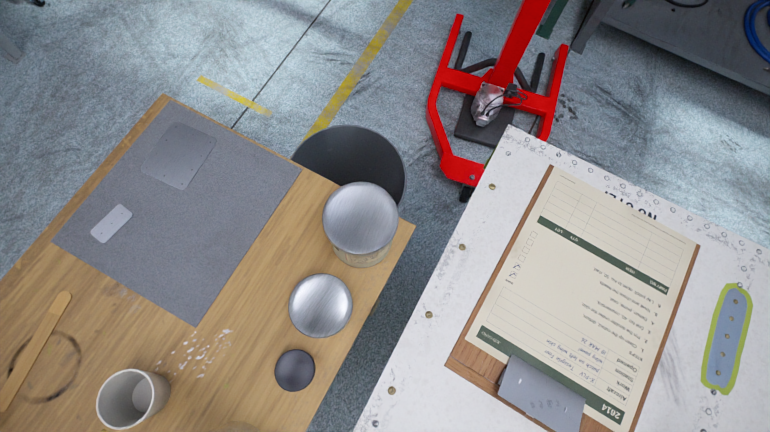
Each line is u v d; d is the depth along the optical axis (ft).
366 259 1.780
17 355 1.761
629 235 1.921
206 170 2.064
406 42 5.603
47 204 4.648
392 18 5.717
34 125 4.945
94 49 5.323
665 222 1.963
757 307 1.853
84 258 1.897
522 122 5.295
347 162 4.271
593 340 1.761
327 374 1.798
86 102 5.077
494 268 1.851
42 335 1.785
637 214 1.957
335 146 3.950
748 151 5.325
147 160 2.062
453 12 5.807
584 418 1.663
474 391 1.685
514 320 1.772
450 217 4.837
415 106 5.291
